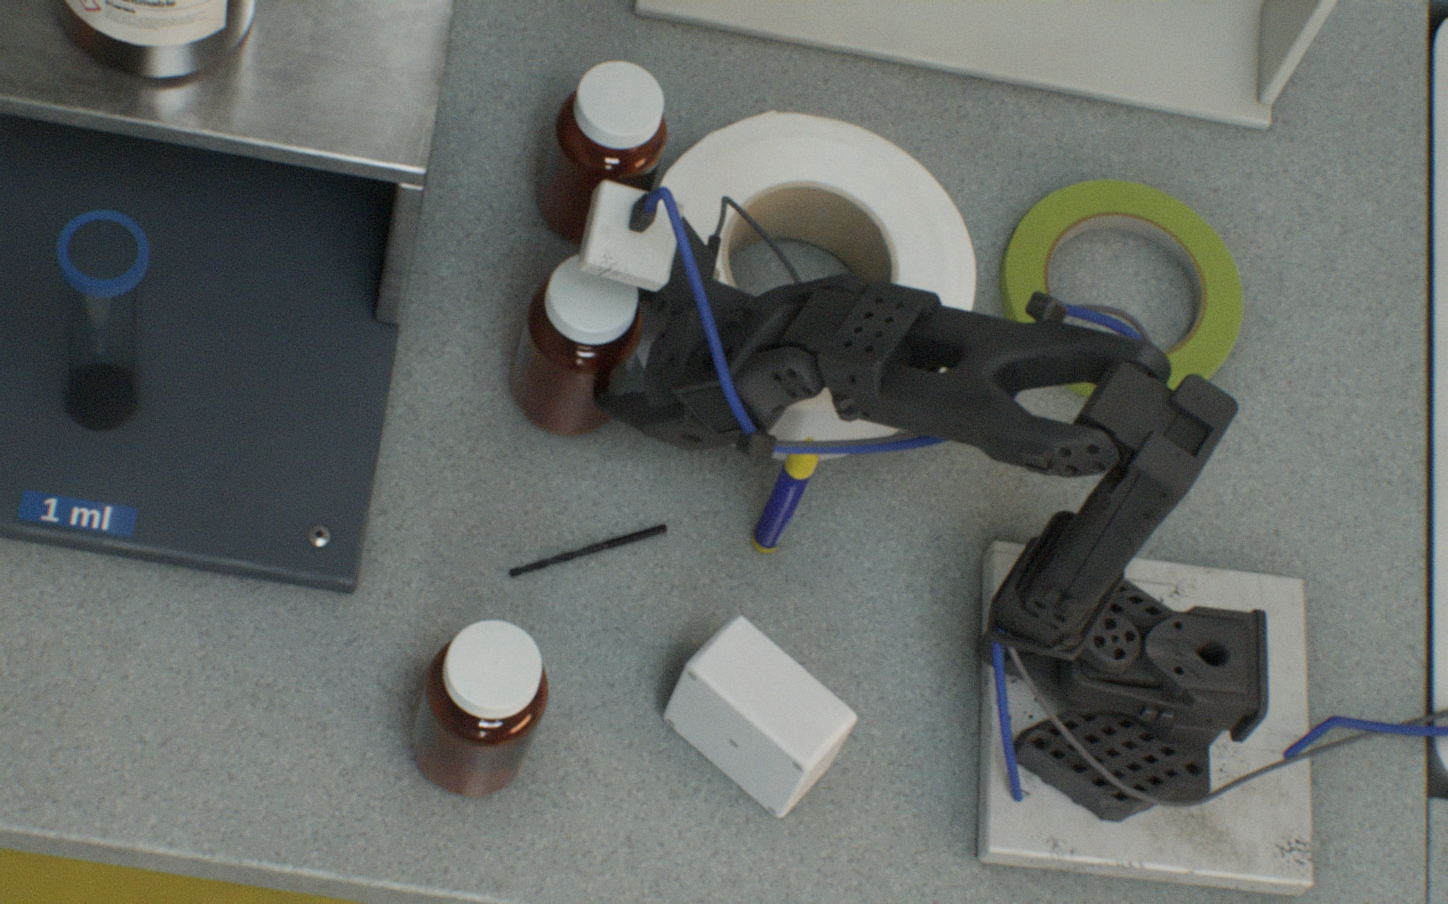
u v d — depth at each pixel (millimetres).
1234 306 1551
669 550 1457
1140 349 1238
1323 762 1469
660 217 1312
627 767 1409
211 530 1407
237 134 1332
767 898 1395
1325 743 1474
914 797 1427
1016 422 1233
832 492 1484
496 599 1432
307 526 1415
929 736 1440
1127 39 1612
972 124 1584
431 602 1426
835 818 1416
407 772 1390
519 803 1393
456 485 1452
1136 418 1224
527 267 1506
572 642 1429
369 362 1455
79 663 1385
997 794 1415
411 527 1439
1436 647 1503
